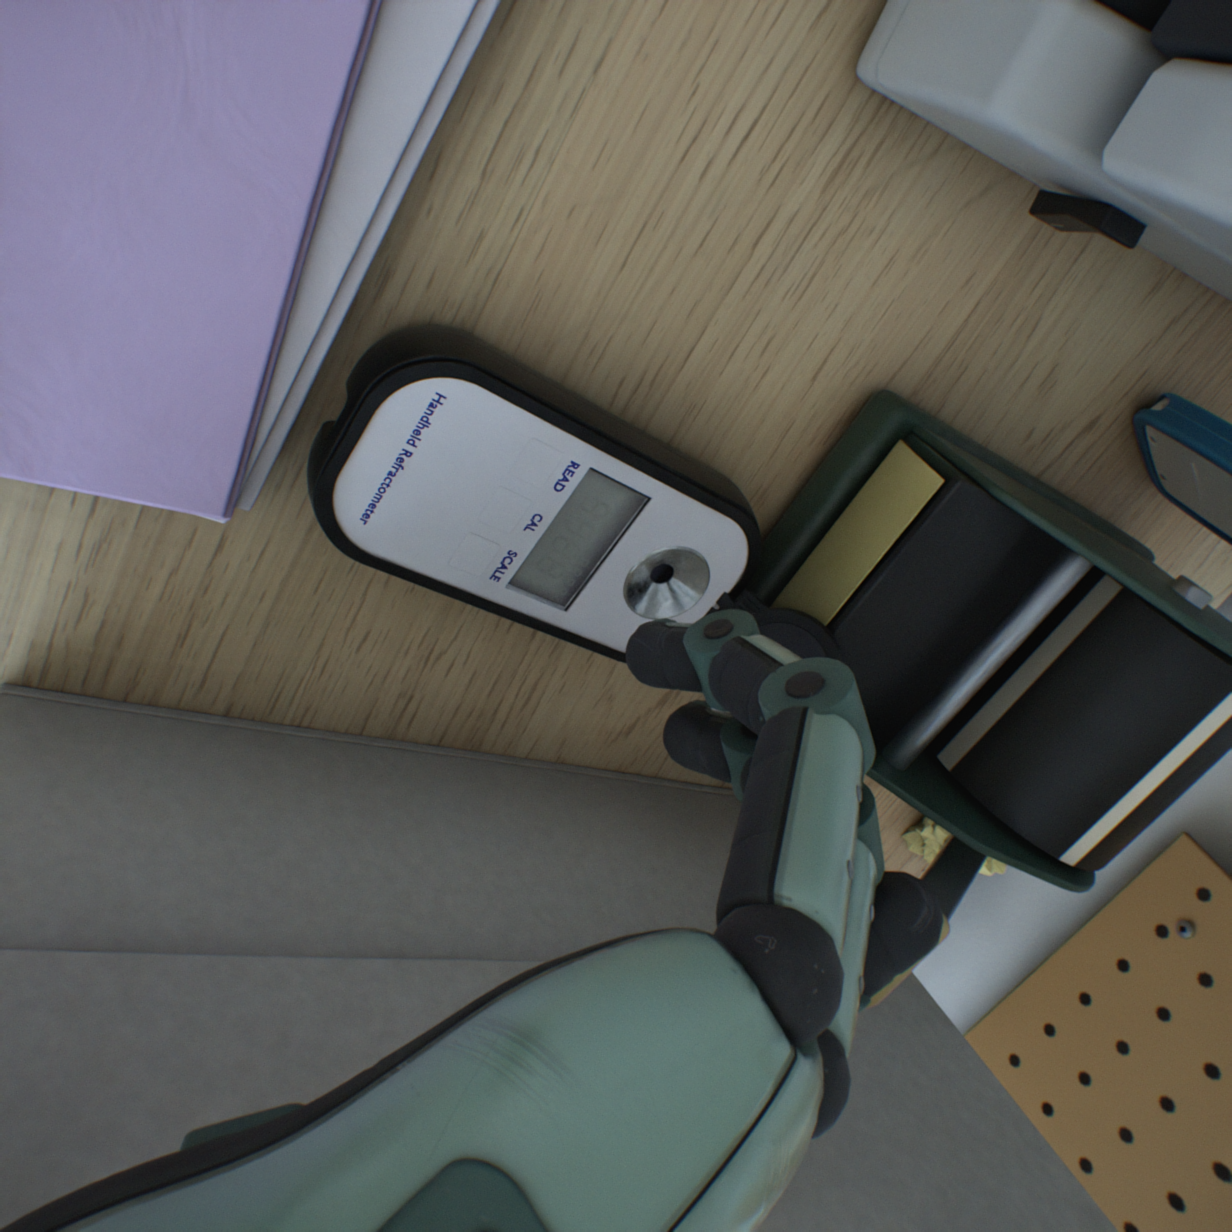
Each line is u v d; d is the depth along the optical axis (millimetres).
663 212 234
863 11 221
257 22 165
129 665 261
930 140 246
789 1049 93
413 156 195
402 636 286
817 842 107
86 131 166
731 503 258
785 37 219
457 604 286
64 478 201
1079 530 278
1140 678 272
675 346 257
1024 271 281
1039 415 320
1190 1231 385
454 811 297
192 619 259
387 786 291
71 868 218
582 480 243
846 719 127
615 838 325
